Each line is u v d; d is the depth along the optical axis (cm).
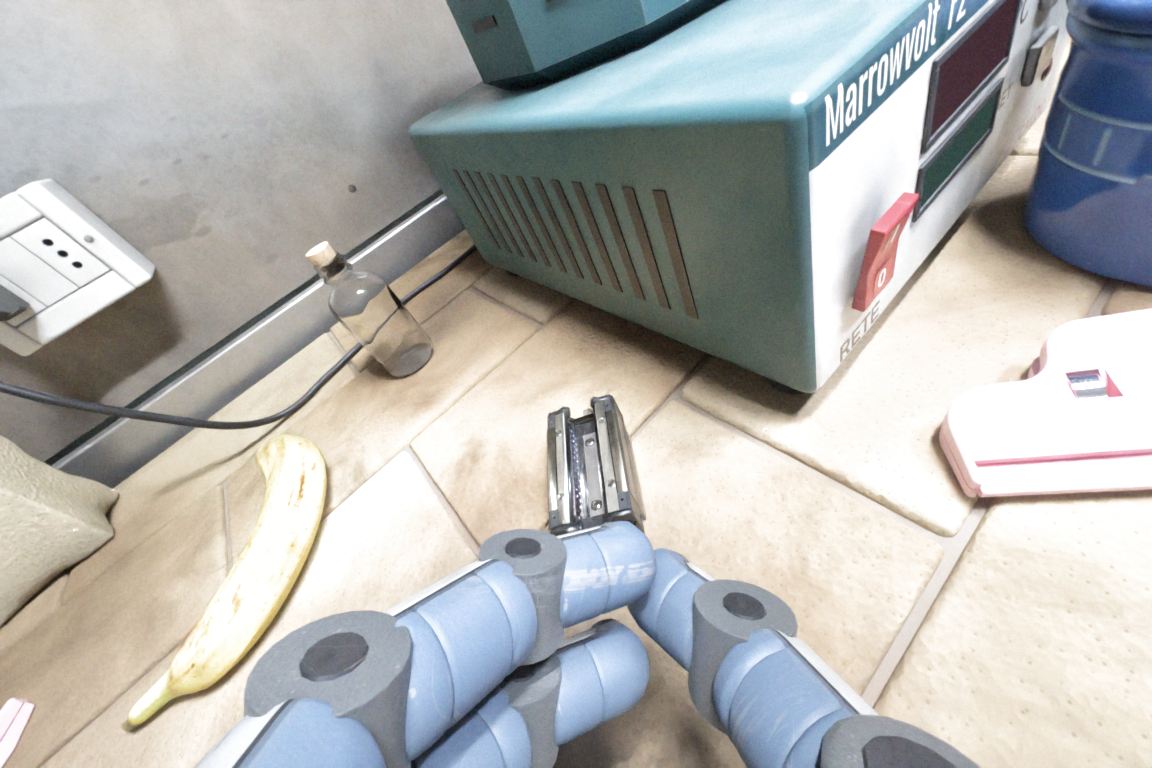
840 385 19.0
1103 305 17.5
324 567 22.8
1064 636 11.6
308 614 21.2
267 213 41.3
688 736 13.1
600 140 16.1
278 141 40.0
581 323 29.0
